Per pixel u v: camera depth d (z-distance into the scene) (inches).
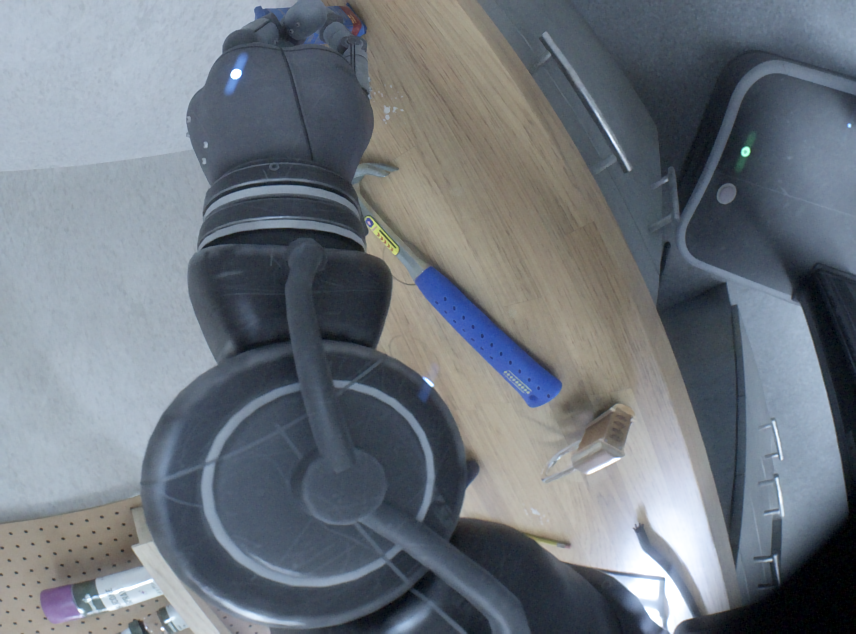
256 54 5.84
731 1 16.37
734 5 16.07
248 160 4.78
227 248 3.27
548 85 12.54
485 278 8.70
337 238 3.90
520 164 8.55
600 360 4.39
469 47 10.37
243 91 5.38
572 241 6.63
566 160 7.52
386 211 12.72
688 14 20.65
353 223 3.94
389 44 13.11
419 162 11.68
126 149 23.37
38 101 15.00
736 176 10.49
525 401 5.17
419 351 10.09
